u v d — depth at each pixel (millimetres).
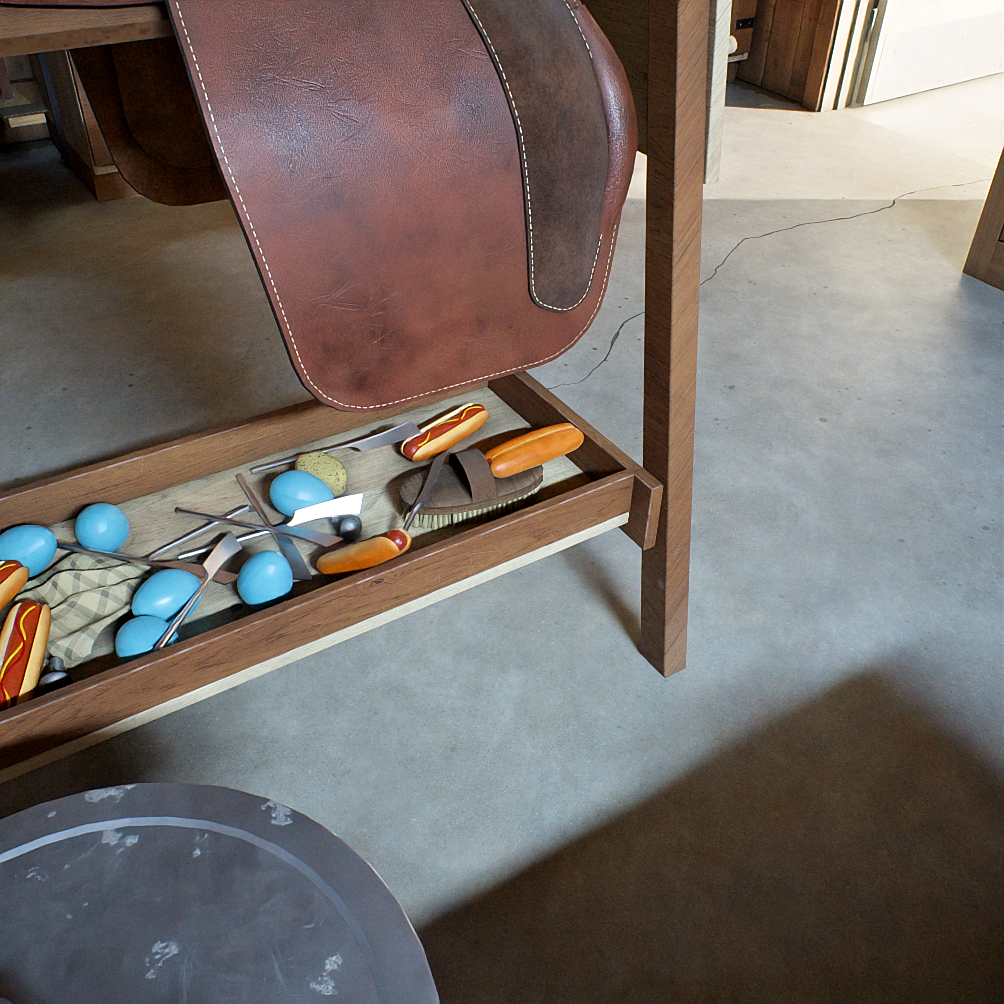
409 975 614
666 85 987
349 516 1201
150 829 694
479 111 780
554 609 1463
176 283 2262
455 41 768
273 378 1951
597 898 1109
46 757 966
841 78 3273
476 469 1220
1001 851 1163
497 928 1080
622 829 1178
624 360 2027
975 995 1031
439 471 1222
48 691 999
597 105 821
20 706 929
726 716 1313
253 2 706
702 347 2073
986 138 3132
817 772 1246
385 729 1287
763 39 3415
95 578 1111
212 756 1249
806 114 3291
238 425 1296
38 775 1223
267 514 1249
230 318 2138
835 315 2193
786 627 1442
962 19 3388
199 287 2248
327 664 1372
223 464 1311
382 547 1058
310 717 1300
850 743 1281
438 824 1179
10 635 1017
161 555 1186
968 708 1330
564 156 814
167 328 2099
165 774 1227
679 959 1056
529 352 909
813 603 1482
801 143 3068
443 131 768
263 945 630
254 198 709
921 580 1525
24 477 1690
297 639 1065
